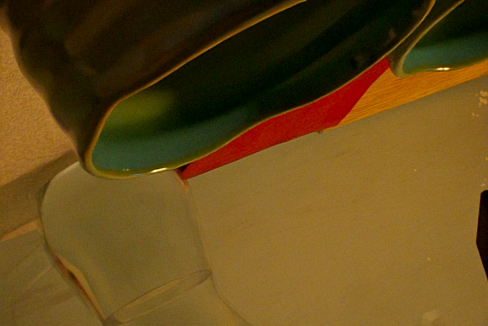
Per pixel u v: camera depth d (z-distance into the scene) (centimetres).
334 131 87.4
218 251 79.6
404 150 89.3
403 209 87.1
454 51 50.2
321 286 81.7
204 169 75.8
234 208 81.4
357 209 85.4
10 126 55.9
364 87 76.7
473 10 51.4
